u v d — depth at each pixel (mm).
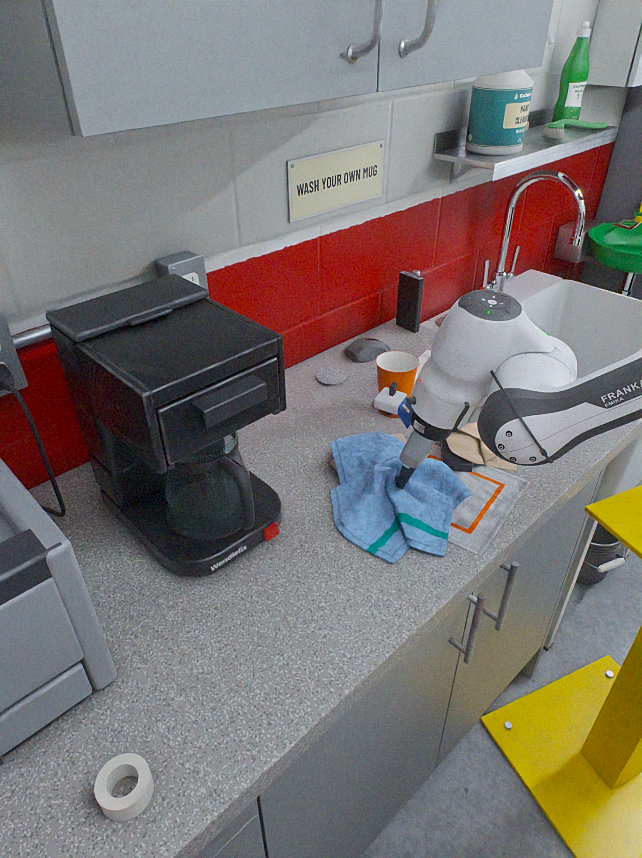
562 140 1438
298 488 1000
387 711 960
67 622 624
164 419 679
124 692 713
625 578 1985
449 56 833
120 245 940
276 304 1221
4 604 563
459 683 1192
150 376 679
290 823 872
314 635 772
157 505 918
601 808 1423
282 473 1032
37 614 592
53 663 635
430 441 835
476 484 1002
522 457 668
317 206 1180
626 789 1455
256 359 742
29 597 577
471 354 708
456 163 1421
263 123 1024
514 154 1327
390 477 945
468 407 760
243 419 768
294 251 1194
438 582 839
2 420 929
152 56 564
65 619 620
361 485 969
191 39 582
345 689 712
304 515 949
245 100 648
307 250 1217
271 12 627
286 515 949
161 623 790
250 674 729
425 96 1263
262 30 628
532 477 1016
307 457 1067
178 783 631
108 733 674
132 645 764
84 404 822
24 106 613
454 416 780
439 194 1434
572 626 1839
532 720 1593
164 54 571
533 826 1404
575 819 1404
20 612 577
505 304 698
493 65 905
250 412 772
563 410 629
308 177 1134
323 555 881
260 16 620
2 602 560
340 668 734
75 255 898
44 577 581
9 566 559
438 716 1188
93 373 739
